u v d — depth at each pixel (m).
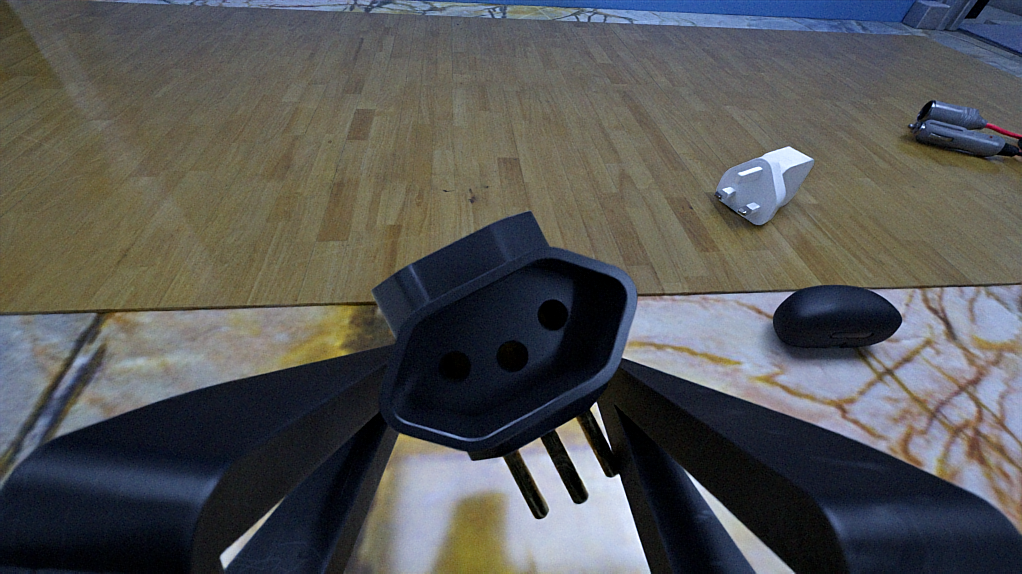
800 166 0.311
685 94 0.490
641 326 0.253
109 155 0.336
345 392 0.069
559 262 0.064
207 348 0.225
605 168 0.368
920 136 0.434
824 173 0.385
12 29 0.501
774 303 0.273
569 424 0.208
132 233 0.277
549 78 0.498
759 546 0.176
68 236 0.272
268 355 0.224
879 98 0.518
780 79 0.542
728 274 0.285
